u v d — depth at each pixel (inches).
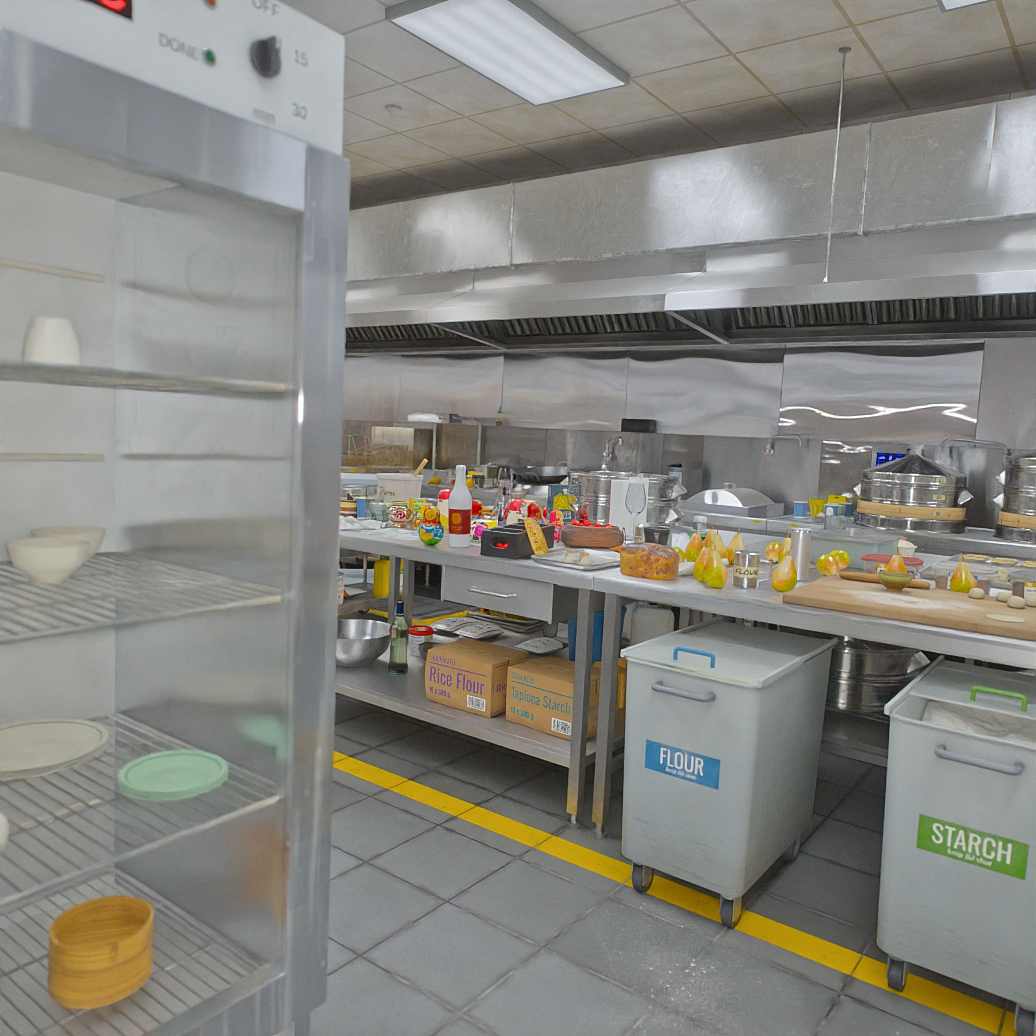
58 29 36.98
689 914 85.70
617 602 98.15
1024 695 72.48
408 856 94.55
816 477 208.87
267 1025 50.88
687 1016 70.49
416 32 165.28
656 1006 71.55
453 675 118.71
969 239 173.27
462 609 226.19
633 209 213.94
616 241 217.27
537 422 263.49
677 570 98.23
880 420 203.67
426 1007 70.03
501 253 239.24
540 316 213.42
